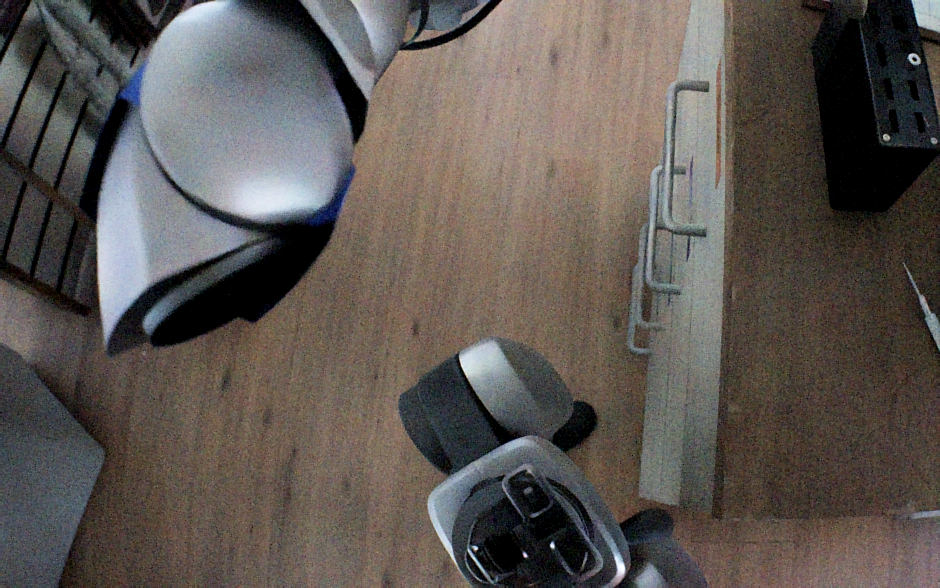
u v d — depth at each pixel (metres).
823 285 0.425
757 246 0.435
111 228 0.143
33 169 1.017
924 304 0.412
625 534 1.064
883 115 0.374
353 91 0.249
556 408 0.581
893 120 0.378
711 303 0.514
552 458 0.457
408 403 0.535
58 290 1.108
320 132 0.179
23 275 0.980
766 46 0.500
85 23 1.005
